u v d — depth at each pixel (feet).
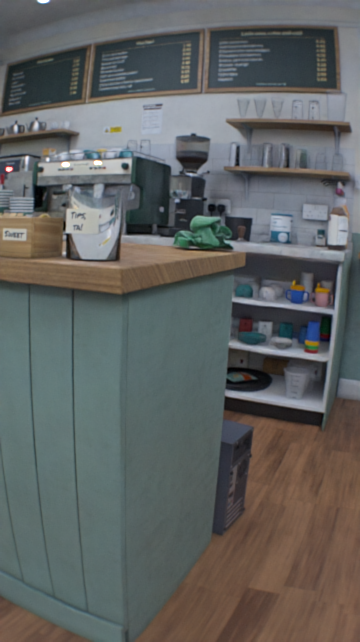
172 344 3.125
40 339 2.727
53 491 2.891
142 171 8.738
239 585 3.954
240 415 8.284
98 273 2.344
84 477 2.761
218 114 9.447
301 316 9.369
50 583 3.116
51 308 2.662
